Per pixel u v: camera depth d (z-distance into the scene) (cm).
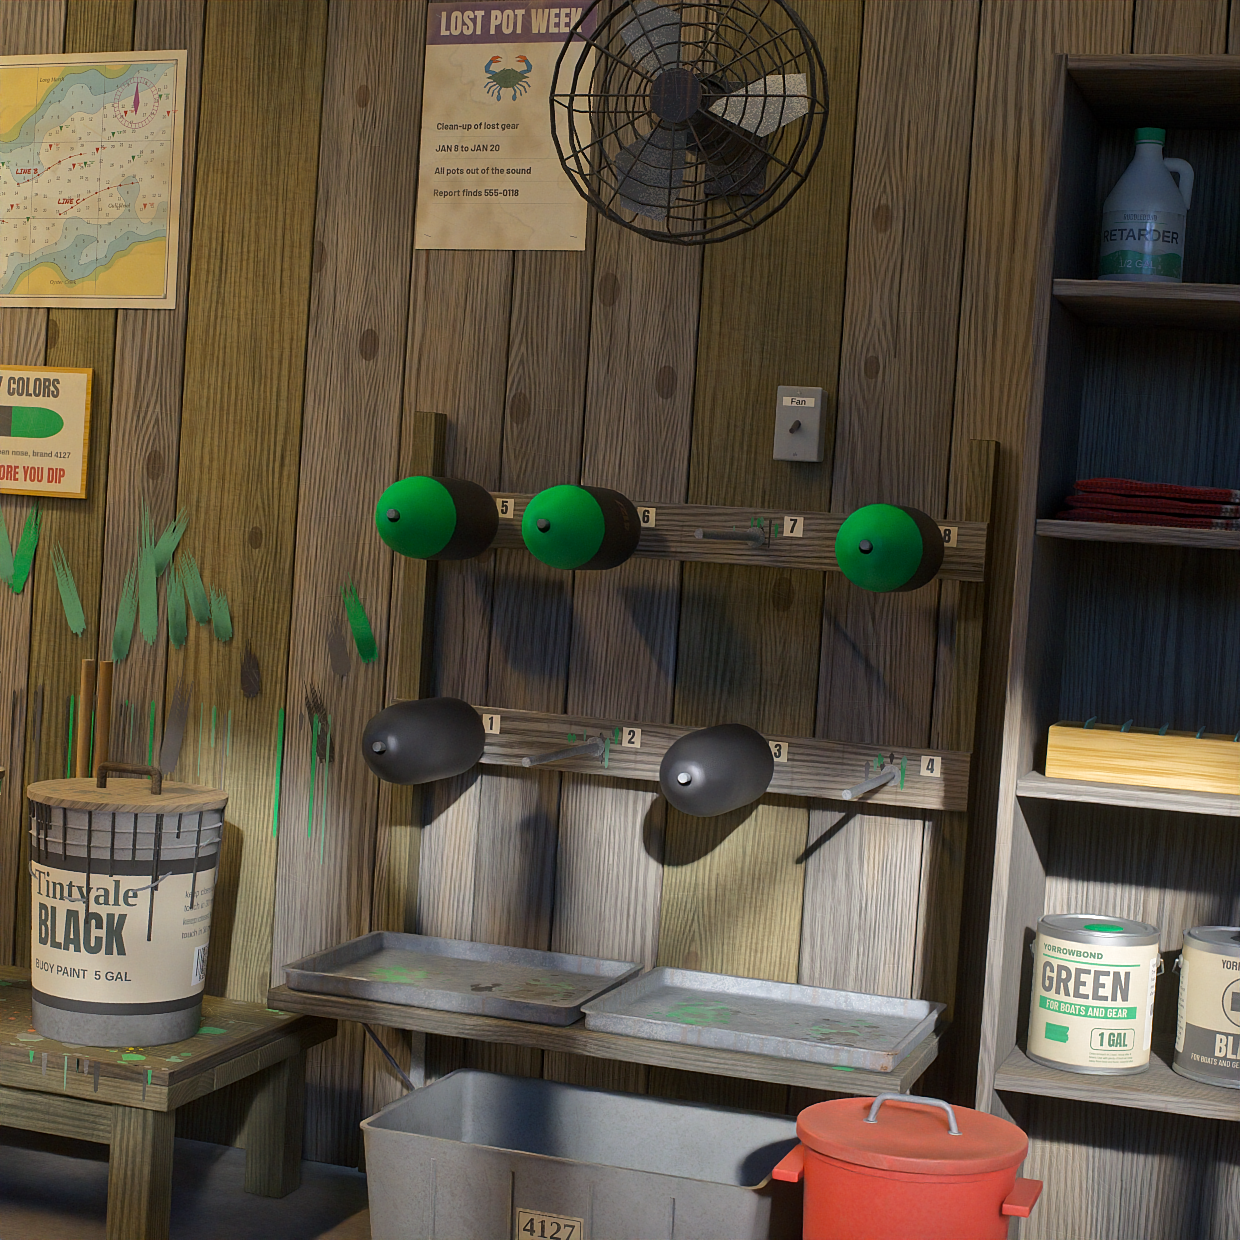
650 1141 349.0
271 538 380.2
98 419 390.5
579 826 363.6
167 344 385.8
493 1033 319.4
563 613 363.6
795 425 343.3
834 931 350.4
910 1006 337.9
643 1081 361.0
